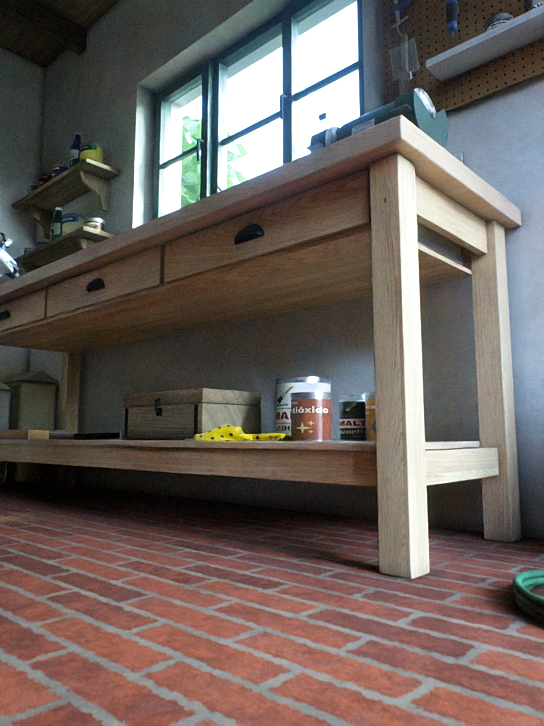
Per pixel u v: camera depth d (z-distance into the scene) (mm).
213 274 1551
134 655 688
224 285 1660
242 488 2203
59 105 3630
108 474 2840
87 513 1939
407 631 771
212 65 2787
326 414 1511
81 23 3416
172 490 2489
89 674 633
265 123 2548
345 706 558
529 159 1579
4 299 2409
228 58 2746
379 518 1105
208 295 1778
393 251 1143
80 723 525
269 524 1696
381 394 1129
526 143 1589
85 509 2044
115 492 2652
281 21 2502
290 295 1779
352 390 1902
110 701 569
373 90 1965
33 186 3451
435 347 1715
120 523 1718
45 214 3505
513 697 577
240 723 525
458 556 1247
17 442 2240
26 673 636
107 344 2734
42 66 3813
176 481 2477
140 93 3026
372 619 821
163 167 2967
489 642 730
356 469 1179
